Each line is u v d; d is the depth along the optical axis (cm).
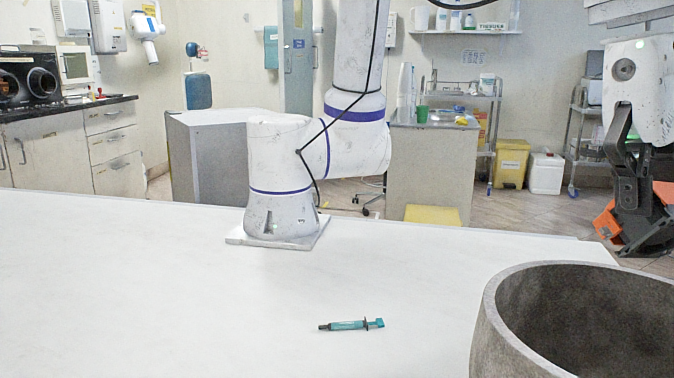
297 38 360.1
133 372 69.4
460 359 73.3
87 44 329.7
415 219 217.8
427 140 234.7
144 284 94.6
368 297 90.7
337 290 93.1
